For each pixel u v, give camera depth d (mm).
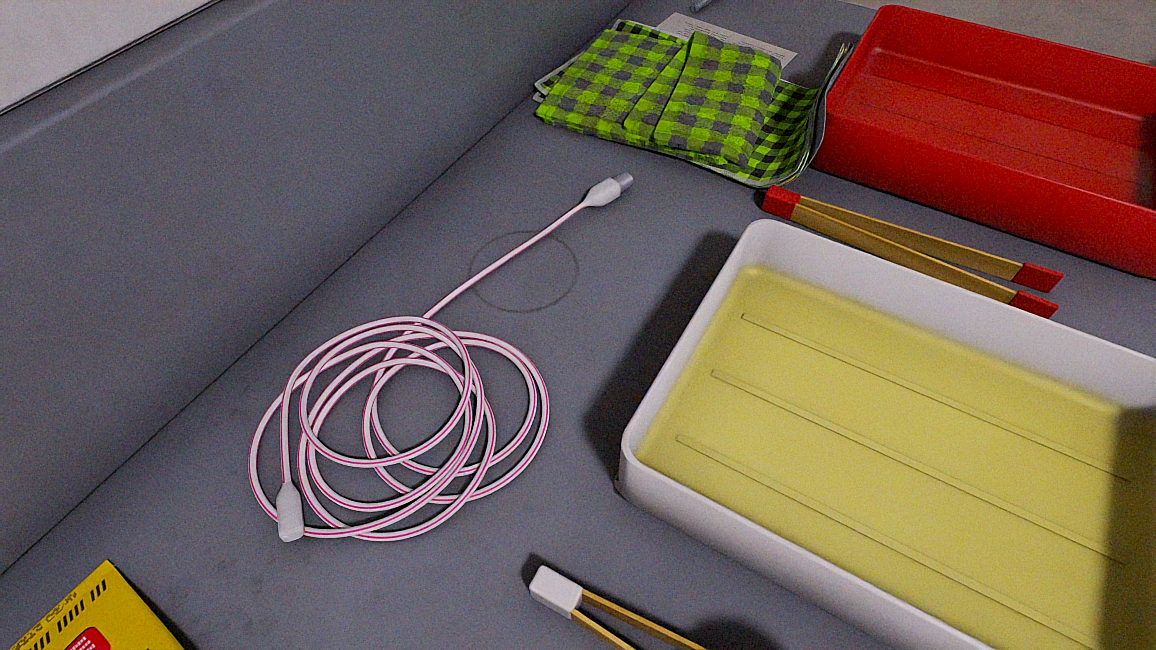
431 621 273
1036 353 327
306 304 382
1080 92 482
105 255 267
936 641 236
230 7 279
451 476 306
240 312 343
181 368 324
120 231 268
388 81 369
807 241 352
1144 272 385
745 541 262
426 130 417
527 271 397
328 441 326
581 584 282
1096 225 380
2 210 228
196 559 290
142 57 255
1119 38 969
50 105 234
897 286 342
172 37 264
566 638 269
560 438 326
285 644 268
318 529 293
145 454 322
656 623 272
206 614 275
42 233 243
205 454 322
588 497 307
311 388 345
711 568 286
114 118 248
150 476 315
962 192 408
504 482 308
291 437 327
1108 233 380
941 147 396
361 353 359
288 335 367
